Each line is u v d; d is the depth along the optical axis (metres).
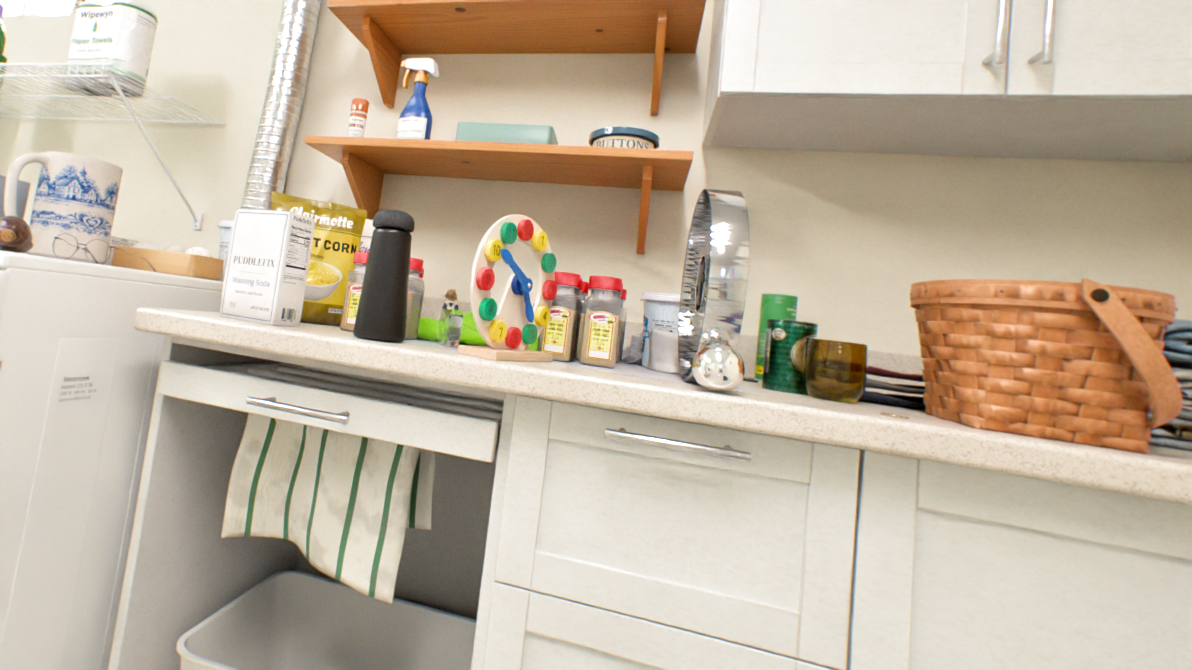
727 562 0.723
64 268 0.885
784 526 0.711
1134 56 0.895
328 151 1.395
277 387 0.917
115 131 1.844
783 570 0.705
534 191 1.443
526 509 0.790
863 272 1.224
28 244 1.060
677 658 0.718
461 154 1.275
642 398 0.720
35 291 0.845
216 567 1.174
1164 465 0.581
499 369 0.774
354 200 1.577
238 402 0.933
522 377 0.764
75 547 0.946
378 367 0.822
